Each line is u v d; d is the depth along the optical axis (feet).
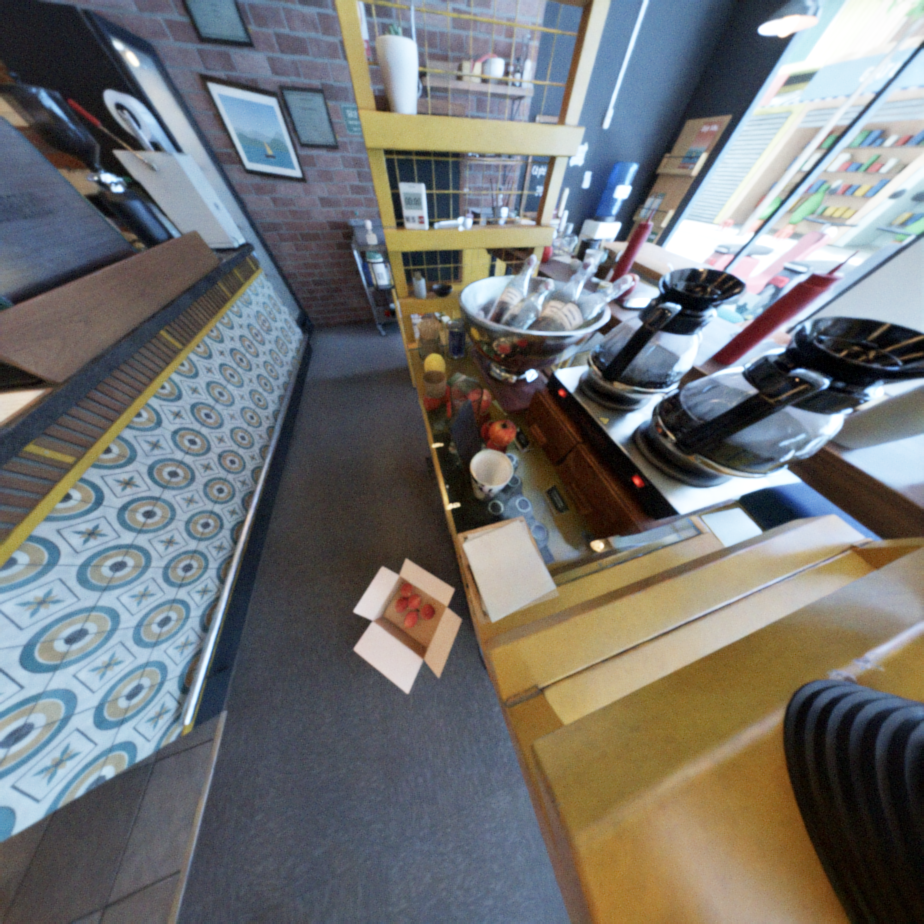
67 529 1.945
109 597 2.090
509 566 0.977
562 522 2.260
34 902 2.045
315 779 2.481
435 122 1.373
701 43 5.772
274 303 6.132
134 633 2.195
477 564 0.979
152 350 2.896
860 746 0.188
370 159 1.488
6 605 1.612
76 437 2.100
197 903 2.057
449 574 3.744
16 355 1.827
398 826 2.317
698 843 0.184
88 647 1.914
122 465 2.383
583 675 0.609
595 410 1.242
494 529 1.088
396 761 2.567
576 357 7.701
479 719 2.775
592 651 0.638
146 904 2.050
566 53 5.377
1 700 1.523
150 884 2.109
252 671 2.989
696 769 0.208
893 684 0.244
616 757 0.237
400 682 2.531
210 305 4.001
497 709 2.829
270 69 4.631
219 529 3.248
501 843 2.272
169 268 3.282
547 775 0.242
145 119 3.631
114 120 3.848
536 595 0.913
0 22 3.106
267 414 4.828
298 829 2.295
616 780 0.216
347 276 7.861
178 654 2.485
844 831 0.172
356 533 4.120
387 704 2.835
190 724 2.433
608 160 7.153
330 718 2.754
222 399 3.794
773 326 1.424
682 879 0.174
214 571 3.050
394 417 5.999
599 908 0.167
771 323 1.420
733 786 0.201
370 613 2.979
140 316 2.772
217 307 4.147
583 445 1.305
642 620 0.684
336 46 4.613
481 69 5.231
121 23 3.968
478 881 2.149
